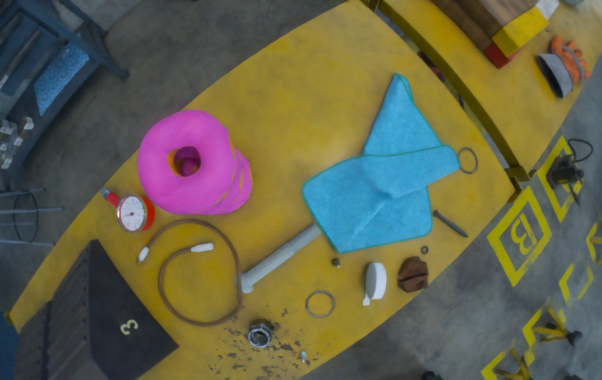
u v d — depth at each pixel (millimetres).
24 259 1270
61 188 1303
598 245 1237
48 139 1330
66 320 249
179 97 1330
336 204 343
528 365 1186
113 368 204
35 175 1313
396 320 1238
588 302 1205
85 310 235
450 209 344
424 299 1244
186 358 331
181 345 333
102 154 1314
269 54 361
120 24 1382
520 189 337
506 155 369
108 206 348
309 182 346
